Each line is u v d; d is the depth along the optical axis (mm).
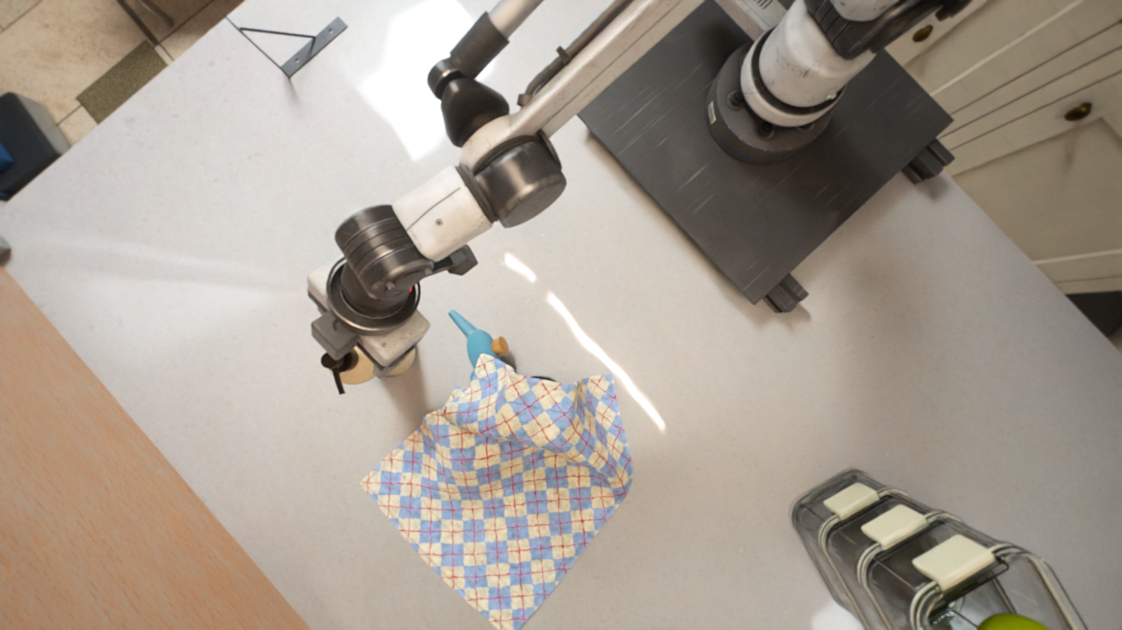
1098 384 627
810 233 590
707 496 619
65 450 526
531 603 607
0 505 442
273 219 639
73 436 545
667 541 616
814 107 495
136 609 470
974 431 623
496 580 609
